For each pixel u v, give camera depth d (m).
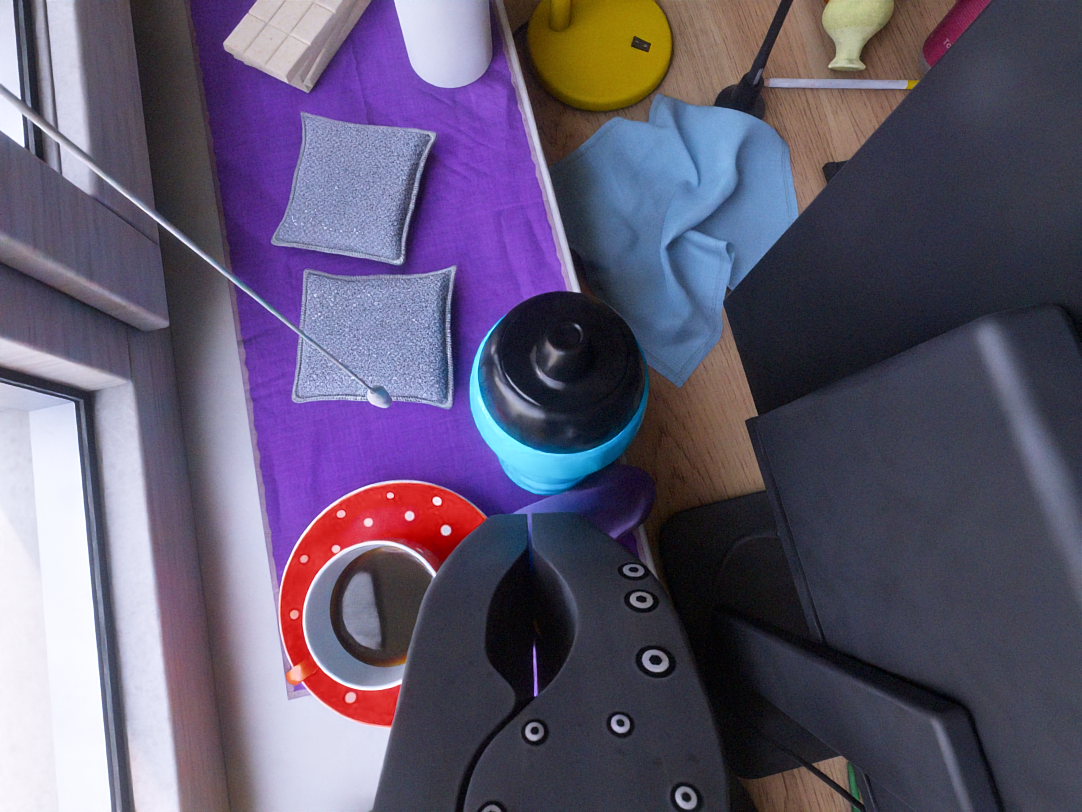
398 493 0.383
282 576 0.389
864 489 0.260
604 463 0.215
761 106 0.592
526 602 0.167
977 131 0.200
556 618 0.156
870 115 0.605
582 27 0.591
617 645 0.122
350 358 0.393
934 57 0.590
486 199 0.445
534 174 0.449
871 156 0.252
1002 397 0.178
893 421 0.230
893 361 0.224
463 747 0.103
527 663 0.176
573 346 0.172
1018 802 0.210
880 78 0.613
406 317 0.400
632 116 0.600
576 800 0.094
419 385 0.393
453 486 0.402
